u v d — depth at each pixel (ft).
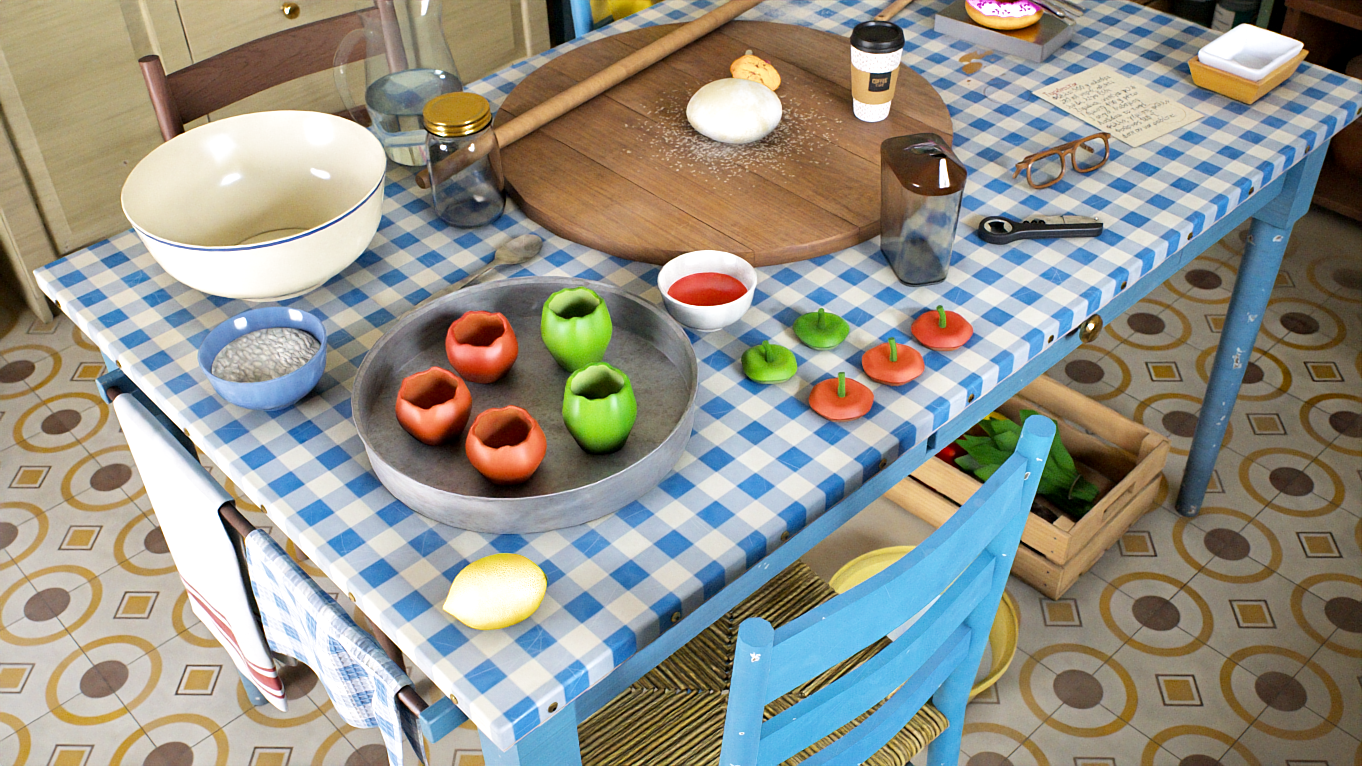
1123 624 6.745
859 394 4.231
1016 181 5.226
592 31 6.306
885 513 7.366
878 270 4.812
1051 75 5.856
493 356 4.282
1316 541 7.125
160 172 4.867
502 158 5.327
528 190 5.144
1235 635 6.674
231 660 6.736
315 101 9.428
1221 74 5.590
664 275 4.569
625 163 5.272
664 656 4.100
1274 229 6.074
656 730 4.606
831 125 5.446
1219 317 8.577
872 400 4.237
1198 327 8.507
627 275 4.834
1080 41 6.086
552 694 3.470
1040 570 6.788
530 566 3.568
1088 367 8.245
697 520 3.912
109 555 7.299
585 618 3.649
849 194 5.059
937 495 7.114
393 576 3.783
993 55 6.010
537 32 10.510
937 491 7.428
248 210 5.087
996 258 4.847
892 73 5.304
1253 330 6.450
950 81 5.842
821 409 4.204
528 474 3.978
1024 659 6.600
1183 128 5.489
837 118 5.487
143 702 6.559
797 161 5.246
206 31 8.639
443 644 3.596
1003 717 6.350
